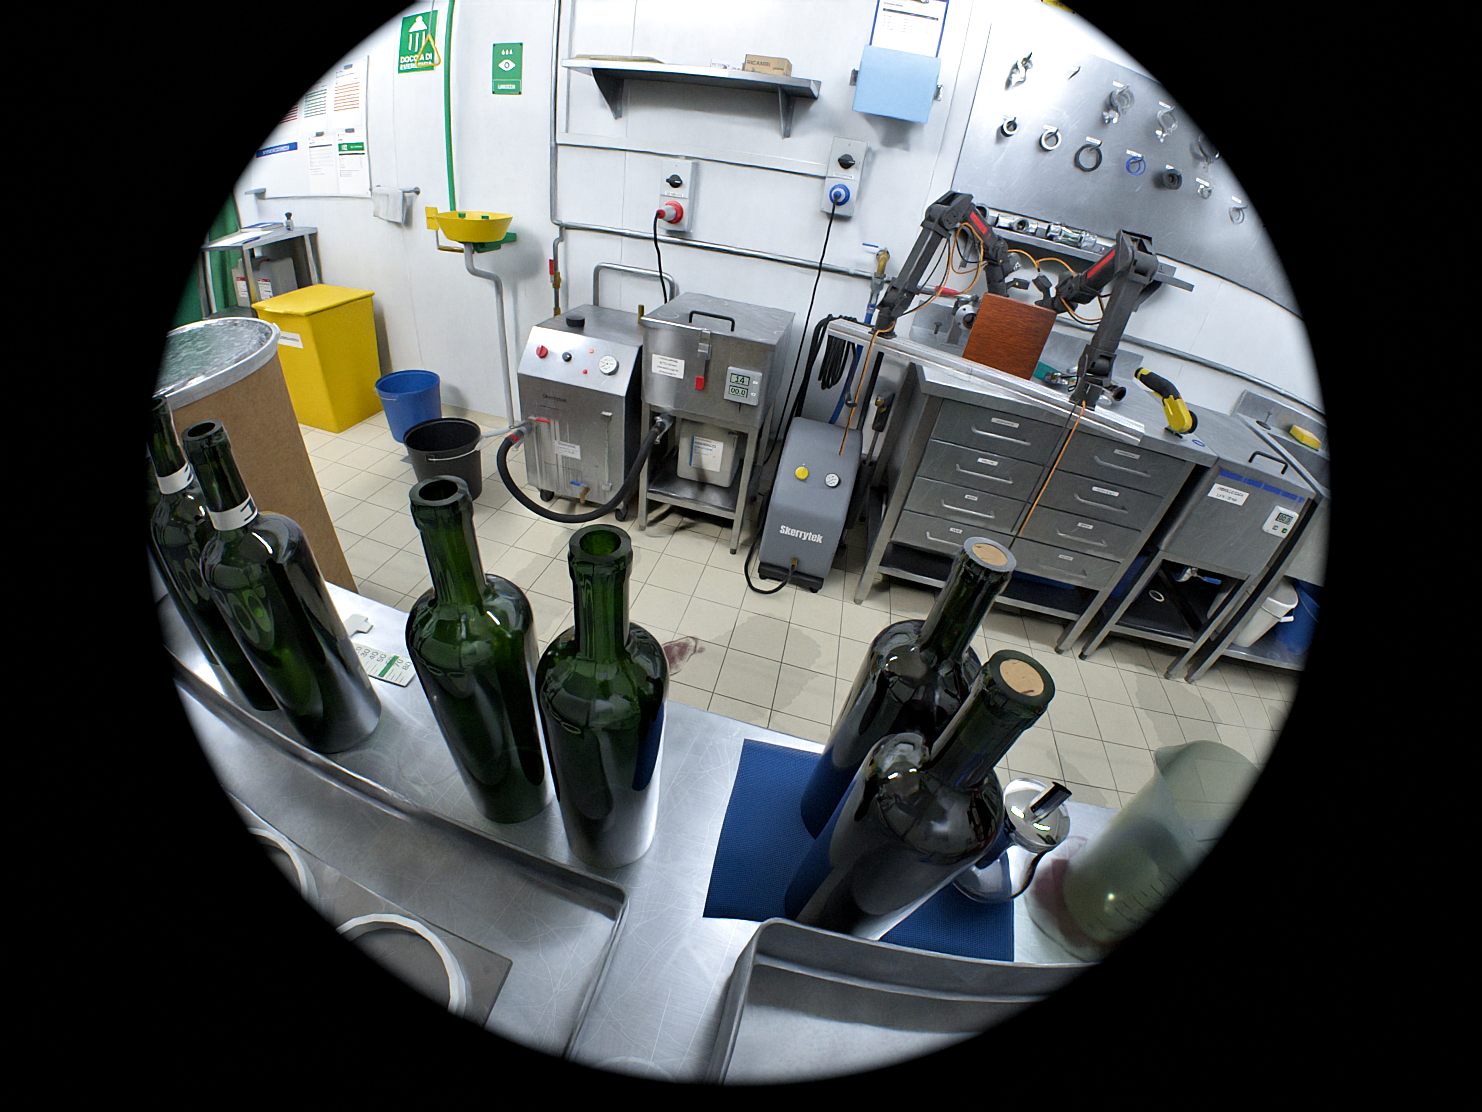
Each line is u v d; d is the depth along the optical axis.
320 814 0.338
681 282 2.072
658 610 1.755
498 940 0.300
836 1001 0.298
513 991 0.274
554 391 1.802
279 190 2.199
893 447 2.122
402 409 2.277
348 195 2.151
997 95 1.482
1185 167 1.418
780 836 0.405
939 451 1.506
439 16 1.667
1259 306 1.571
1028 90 1.449
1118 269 1.140
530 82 1.773
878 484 2.248
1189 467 1.355
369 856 0.324
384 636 0.507
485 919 0.309
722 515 1.965
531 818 0.389
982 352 1.552
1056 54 1.363
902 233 1.794
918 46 1.465
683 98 1.712
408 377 2.451
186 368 0.903
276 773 0.353
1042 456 1.438
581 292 2.190
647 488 1.990
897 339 1.550
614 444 1.862
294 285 2.346
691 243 1.958
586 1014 0.252
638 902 0.350
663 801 0.418
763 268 1.972
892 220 1.779
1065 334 1.800
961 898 0.373
